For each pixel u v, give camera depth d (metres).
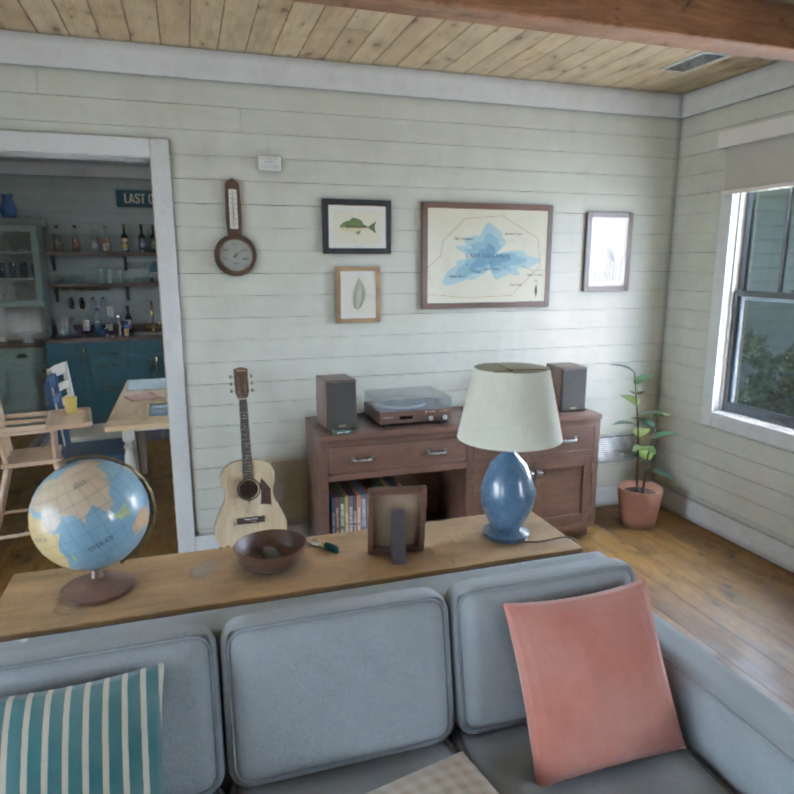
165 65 3.244
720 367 4.048
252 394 3.708
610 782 1.593
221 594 1.801
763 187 3.593
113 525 1.681
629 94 4.051
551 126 3.955
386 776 1.587
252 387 3.700
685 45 2.715
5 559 3.773
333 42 3.189
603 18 2.478
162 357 7.020
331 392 3.442
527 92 3.846
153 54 3.218
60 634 1.593
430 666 1.667
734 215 3.863
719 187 3.955
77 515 1.641
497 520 2.125
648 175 4.225
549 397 2.015
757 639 2.969
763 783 1.506
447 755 1.672
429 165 3.770
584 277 4.200
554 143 3.982
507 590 1.749
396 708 1.632
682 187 4.246
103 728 1.322
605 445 4.514
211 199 3.446
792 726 1.535
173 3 2.712
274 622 1.573
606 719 1.594
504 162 3.907
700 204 4.108
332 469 3.442
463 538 2.169
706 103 3.985
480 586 1.735
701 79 3.828
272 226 3.567
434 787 1.428
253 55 3.357
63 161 6.887
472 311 4.027
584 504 3.988
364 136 3.626
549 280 4.124
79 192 7.026
